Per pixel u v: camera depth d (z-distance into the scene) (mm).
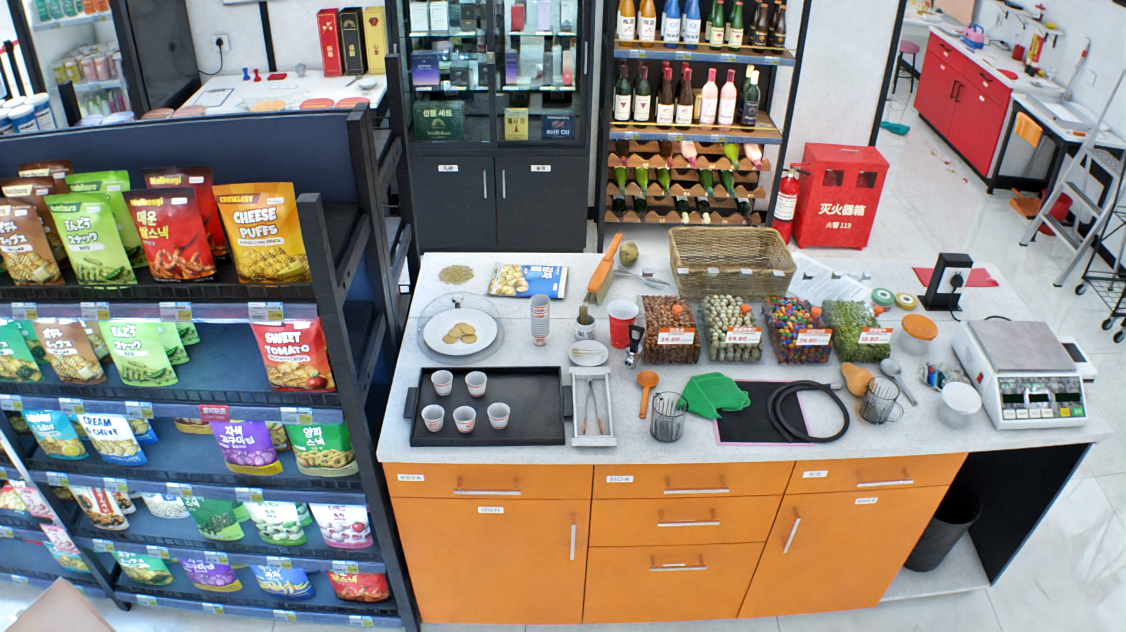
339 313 1323
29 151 1463
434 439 1559
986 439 1597
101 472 1627
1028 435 1603
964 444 1587
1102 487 2531
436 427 1592
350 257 1439
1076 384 1629
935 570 2175
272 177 1547
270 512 1776
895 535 1843
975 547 2234
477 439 1563
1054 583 2195
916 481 1696
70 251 1256
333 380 1533
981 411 1673
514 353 1823
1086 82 4004
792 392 1713
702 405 1670
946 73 5021
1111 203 3345
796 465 1635
